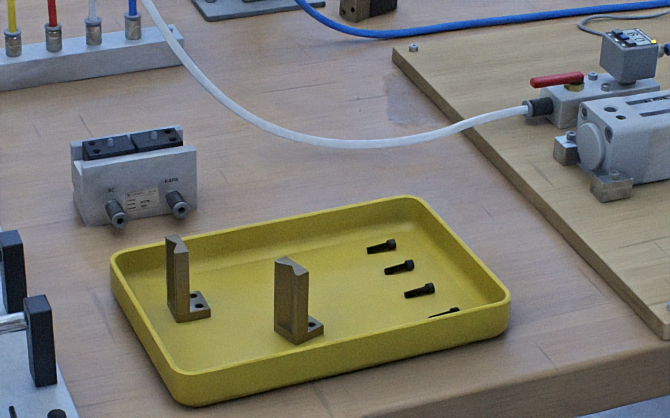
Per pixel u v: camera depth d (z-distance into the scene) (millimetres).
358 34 1246
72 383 866
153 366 882
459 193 1056
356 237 996
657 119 1033
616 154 1026
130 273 944
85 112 1138
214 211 1026
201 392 844
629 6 1323
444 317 889
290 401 860
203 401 847
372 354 880
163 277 950
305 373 867
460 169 1084
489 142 1093
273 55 1227
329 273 961
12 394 836
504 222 1026
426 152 1103
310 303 933
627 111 1040
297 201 1040
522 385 887
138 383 869
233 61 1216
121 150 997
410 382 878
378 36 1253
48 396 836
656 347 915
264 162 1083
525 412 899
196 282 948
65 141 1100
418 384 876
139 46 1187
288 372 862
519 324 929
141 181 1003
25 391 839
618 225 1004
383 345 880
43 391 839
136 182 1002
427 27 1267
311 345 861
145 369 880
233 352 889
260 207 1032
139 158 995
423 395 868
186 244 951
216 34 1257
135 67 1194
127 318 921
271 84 1185
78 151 1009
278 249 979
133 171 998
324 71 1206
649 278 953
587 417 2019
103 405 851
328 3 1316
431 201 1046
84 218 1007
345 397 864
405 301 938
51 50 1171
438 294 946
